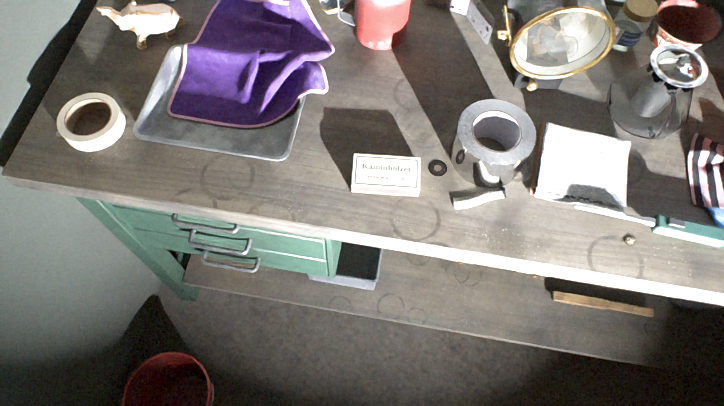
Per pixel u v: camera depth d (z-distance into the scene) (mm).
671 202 872
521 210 860
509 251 827
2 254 968
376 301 1499
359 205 860
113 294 1401
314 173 886
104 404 1449
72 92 955
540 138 918
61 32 1030
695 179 890
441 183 881
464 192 874
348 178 882
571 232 844
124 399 1352
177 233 1114
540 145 911
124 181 873
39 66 985
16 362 1056
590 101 965
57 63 1034
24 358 1078
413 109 950
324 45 1010
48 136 911
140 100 949
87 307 1284
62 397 1239
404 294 1510
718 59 1016
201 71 973
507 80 984
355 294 1508
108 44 1008
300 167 891
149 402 1469
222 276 1525
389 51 1012
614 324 1480
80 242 1210
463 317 1482
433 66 996
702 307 1420
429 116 943
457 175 889
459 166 872
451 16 1056
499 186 879
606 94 973
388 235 836
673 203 871
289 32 1013
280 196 865
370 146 912
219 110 936
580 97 968
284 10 1012
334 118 938
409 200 865
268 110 934
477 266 1552
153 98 922
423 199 867
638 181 889
